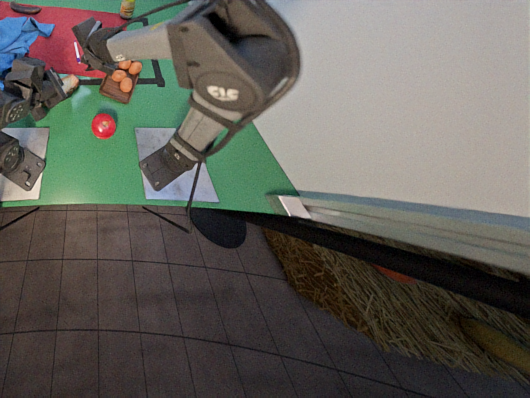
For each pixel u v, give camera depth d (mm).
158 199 441
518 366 757
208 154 293
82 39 438
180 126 353
